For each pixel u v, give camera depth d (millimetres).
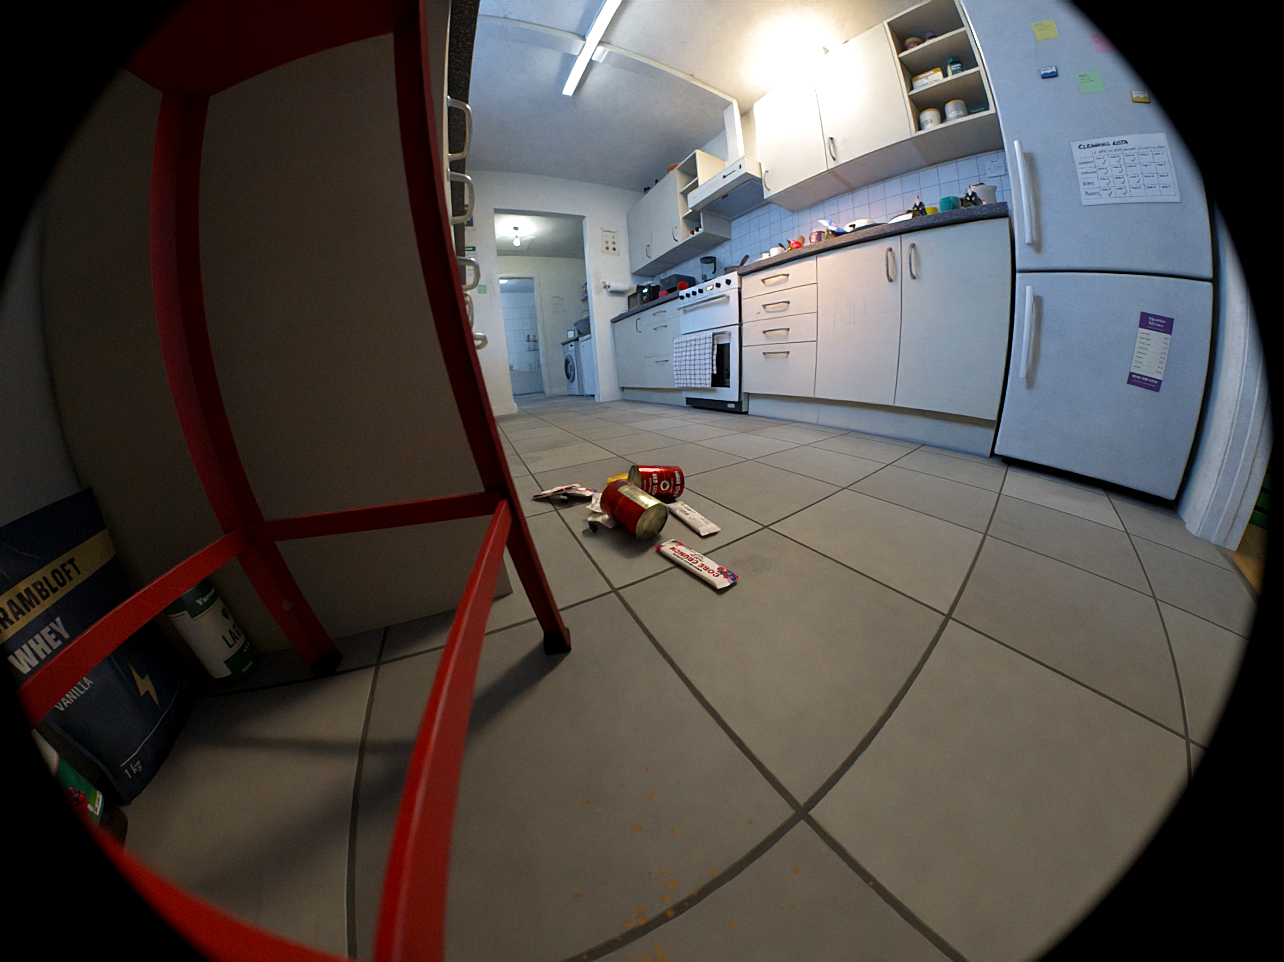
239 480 192
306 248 215
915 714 195
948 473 724
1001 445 713
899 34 559
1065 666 161
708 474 879
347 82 163
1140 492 376
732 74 1270
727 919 94
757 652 305
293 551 280
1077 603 218
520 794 181
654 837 151
